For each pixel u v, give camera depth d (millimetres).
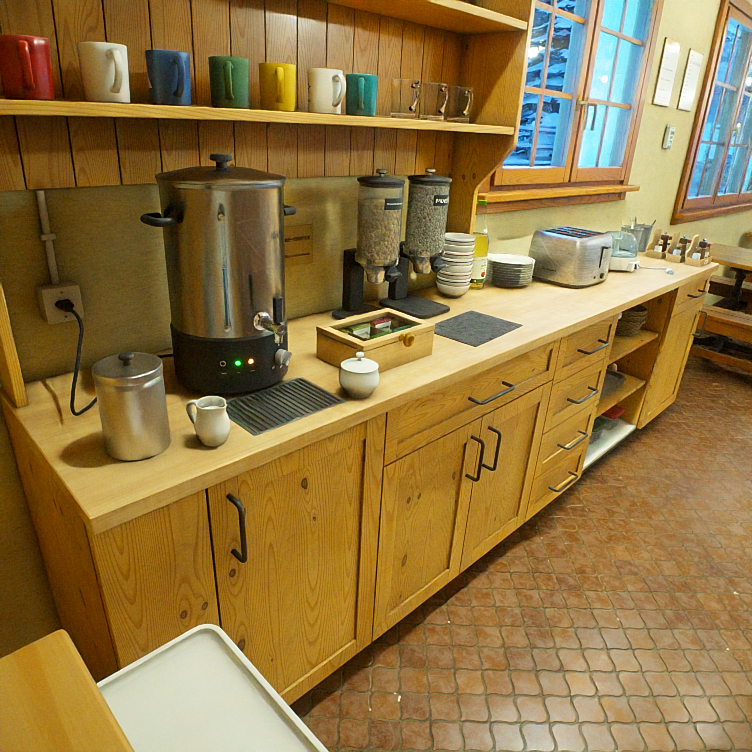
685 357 2997
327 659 1446
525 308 1877
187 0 1151
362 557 1393
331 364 1363
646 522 2289
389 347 1323
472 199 1892
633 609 1857
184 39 1174
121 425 912
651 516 2327
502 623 1782
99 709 143
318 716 1467
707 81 3270
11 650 1362
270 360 1186
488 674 1608
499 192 2113
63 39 1021
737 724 1481
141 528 903
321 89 1242
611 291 2150
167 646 783
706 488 2535
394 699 1522
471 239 1839
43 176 1076
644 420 2816
